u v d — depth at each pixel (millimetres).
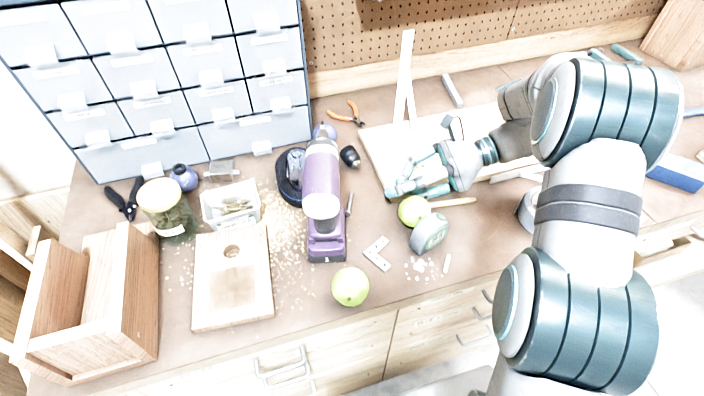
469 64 1169
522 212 803
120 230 644
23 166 1012
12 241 910
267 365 830
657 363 1496
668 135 307
